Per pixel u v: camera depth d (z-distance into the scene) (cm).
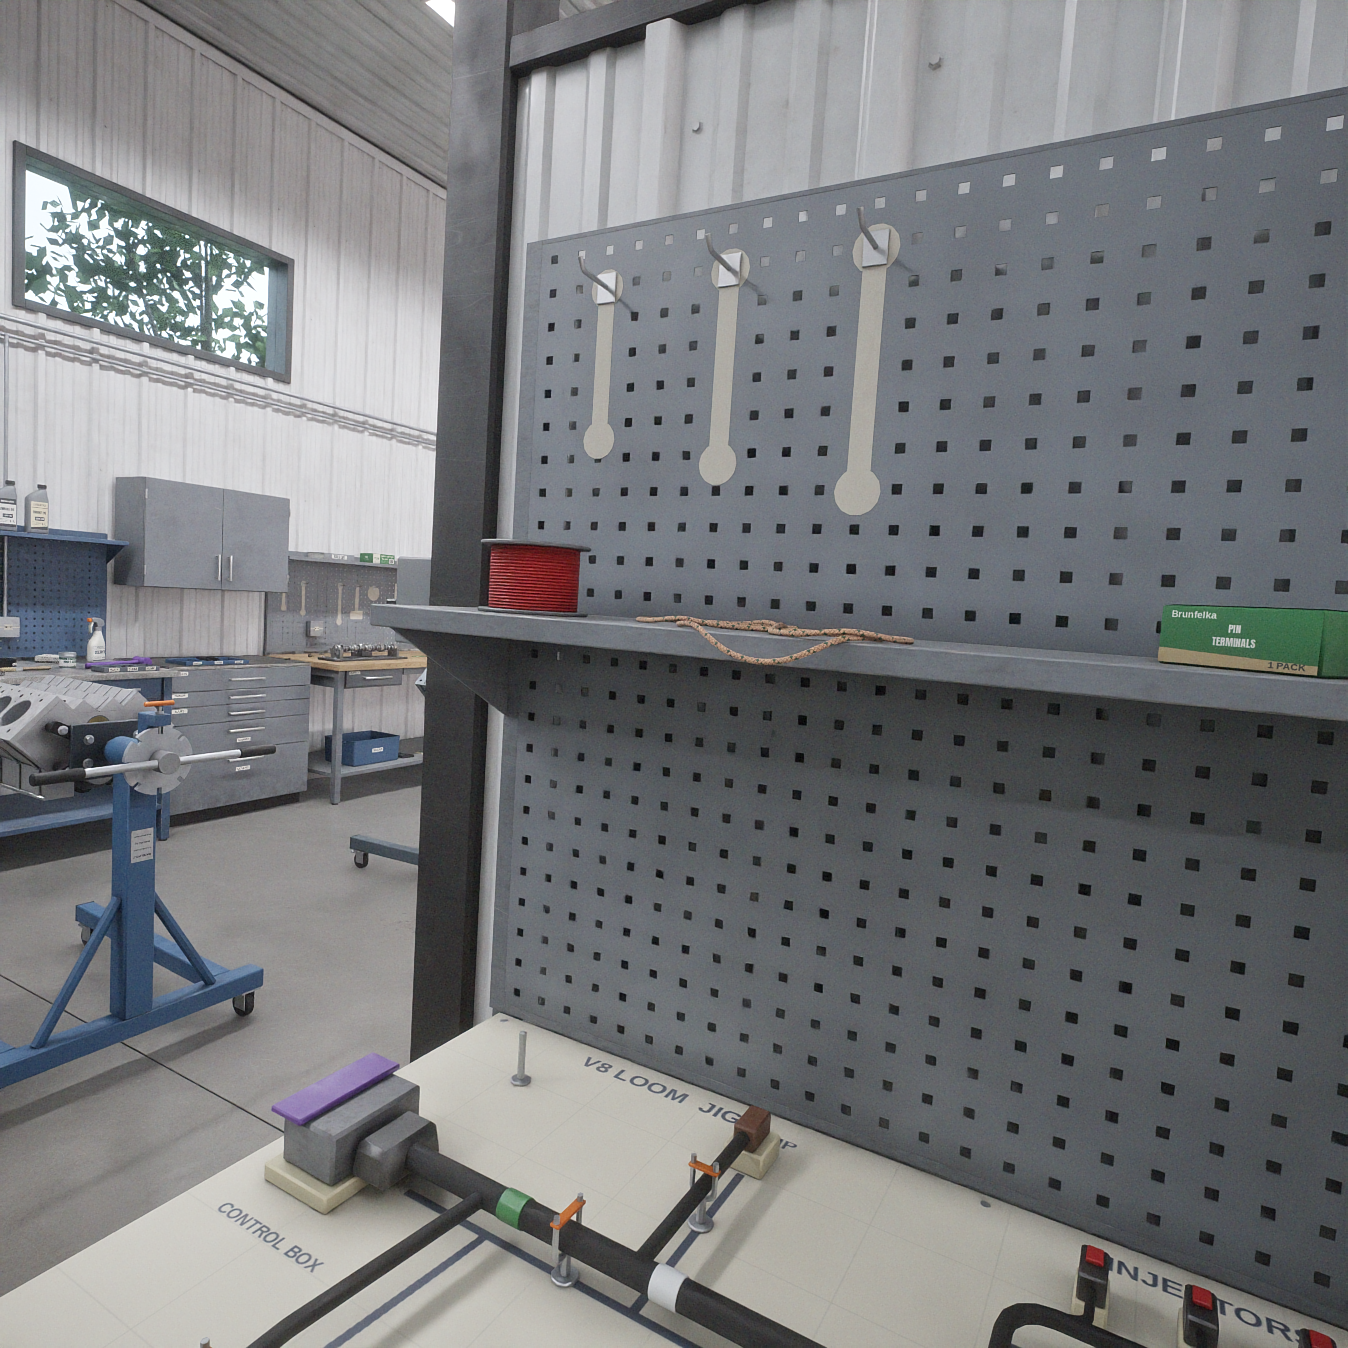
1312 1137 67.0
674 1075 95.6
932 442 79.5
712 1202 75.9
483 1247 69.0
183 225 512.0
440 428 114.3
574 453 99.5
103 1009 278.9
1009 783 77.2
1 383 436.5
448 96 548.2
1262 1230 68.8
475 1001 117.3
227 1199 72.5
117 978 243.8
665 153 96.7
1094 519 73.1
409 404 666.9
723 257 89.1
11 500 427.4
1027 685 56.6
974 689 78.4
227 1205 71.8
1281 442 66.5
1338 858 65.6
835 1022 86.1
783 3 90.9
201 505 499.2
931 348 79.3
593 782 99.7
